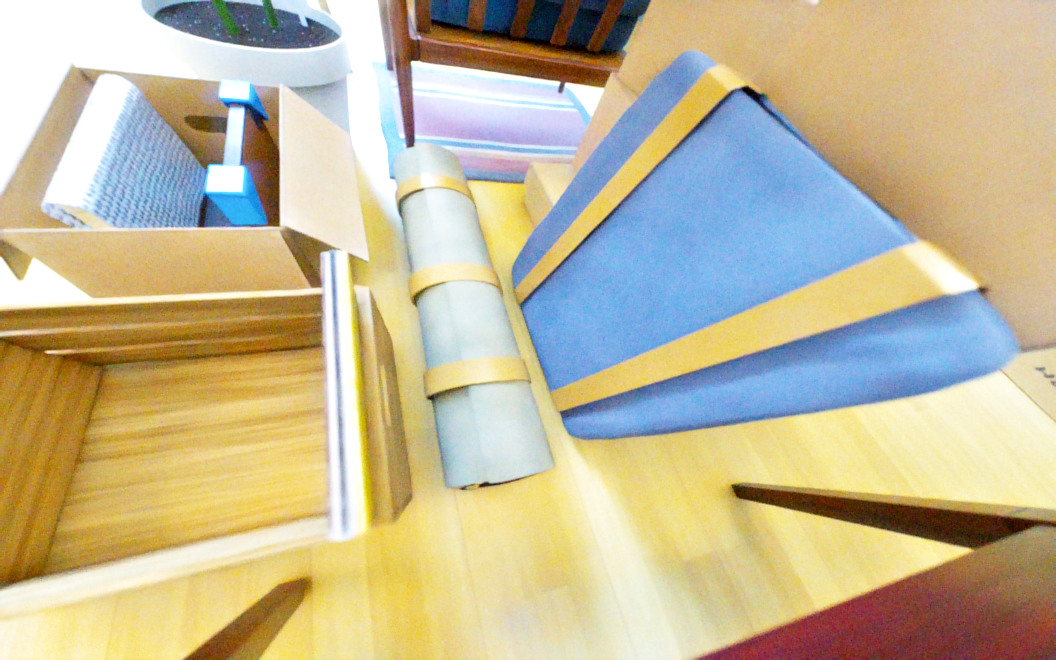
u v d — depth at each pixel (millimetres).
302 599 419
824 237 266
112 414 467
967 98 228
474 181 930
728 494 622
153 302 364
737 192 320
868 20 269
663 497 593
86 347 429
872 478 708
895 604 212
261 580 429
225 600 413
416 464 536
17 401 383
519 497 543
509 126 1106
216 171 410
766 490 554
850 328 255
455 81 1177
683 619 505
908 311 230
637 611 498
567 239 550
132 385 490
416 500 510
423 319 564
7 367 379
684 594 523
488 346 515
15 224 356
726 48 450
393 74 1110
